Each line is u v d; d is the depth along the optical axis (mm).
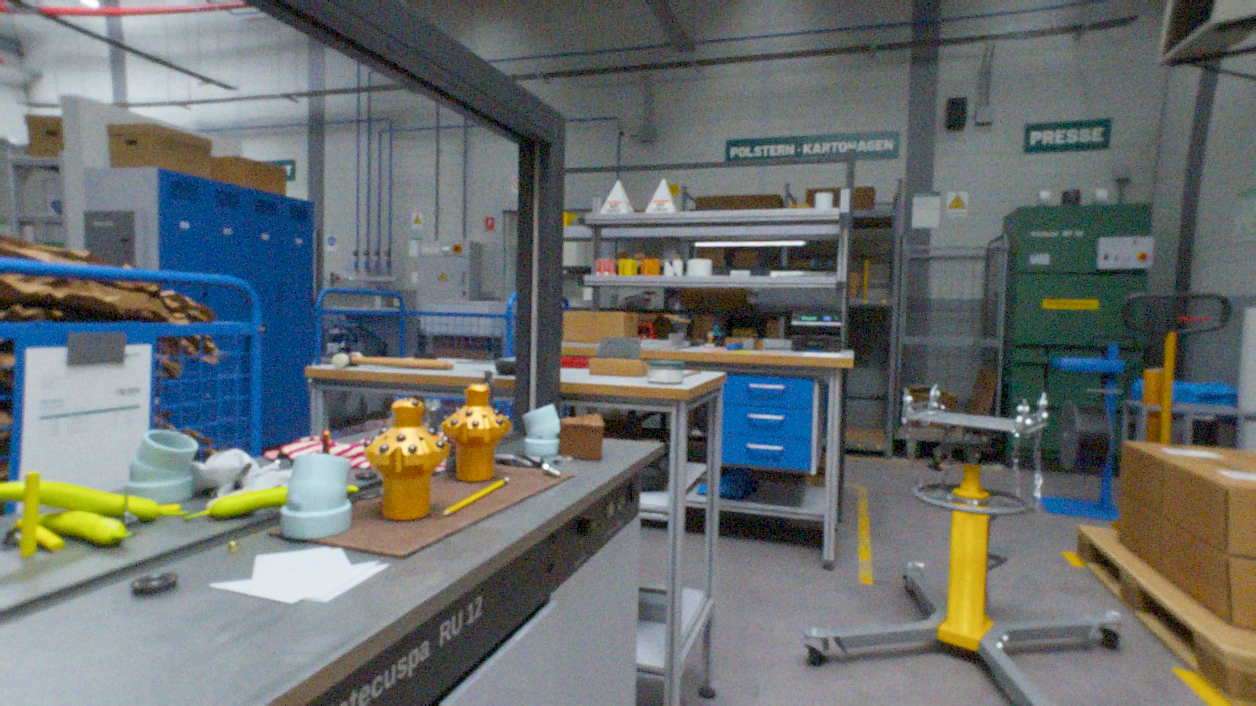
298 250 5032
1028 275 5163
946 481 4766
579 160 7054
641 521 3653
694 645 1738
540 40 7137
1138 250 4925
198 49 8429
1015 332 5200
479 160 7382
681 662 1612
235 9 7711
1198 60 4336
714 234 3921
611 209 3756
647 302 6675
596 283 3734
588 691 1172
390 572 700
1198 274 4884
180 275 1537
